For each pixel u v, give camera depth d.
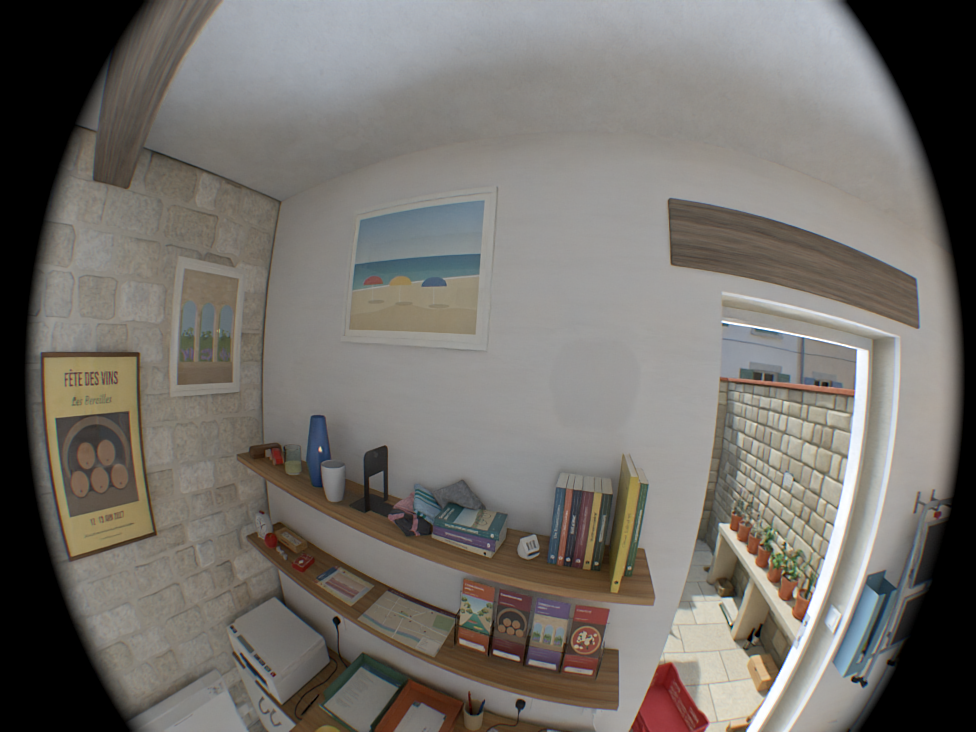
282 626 1.058
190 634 0.708
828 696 0.437
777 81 0.354
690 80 0.494
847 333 0.652
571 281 0.842
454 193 0.926
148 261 0.631
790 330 0.751
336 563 1.111
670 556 0.757
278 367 1.234
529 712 0.892
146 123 0.298
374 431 1.052
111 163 0.317
